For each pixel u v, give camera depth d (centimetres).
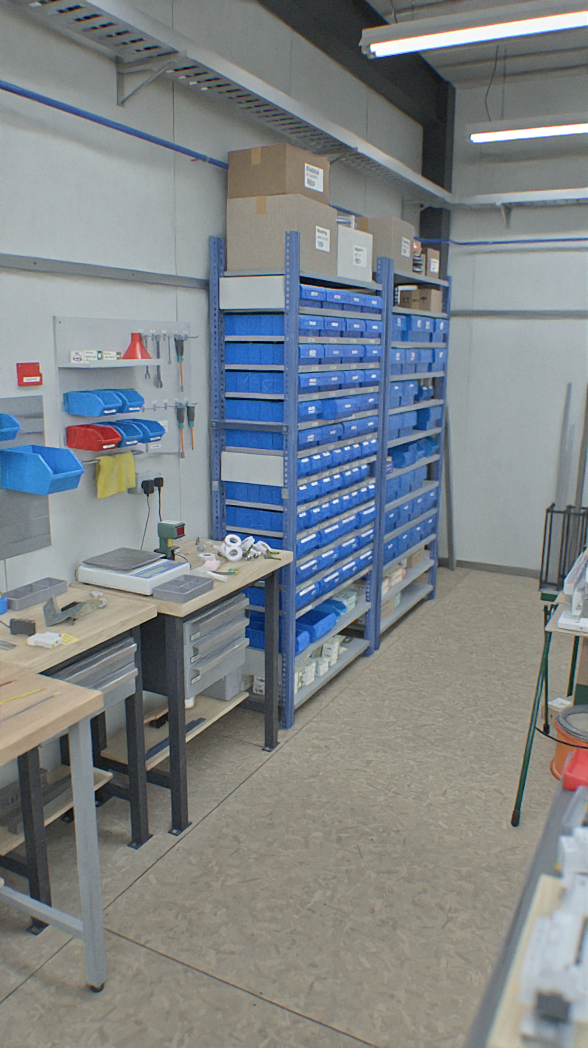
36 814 227.4
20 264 246.1
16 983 214.7
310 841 281.1
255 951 228.6
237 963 223.9
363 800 307.2
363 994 213.2
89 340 279.3
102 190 277.6
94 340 281.6
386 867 267.2
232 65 291.3
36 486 243.5
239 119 348.9
